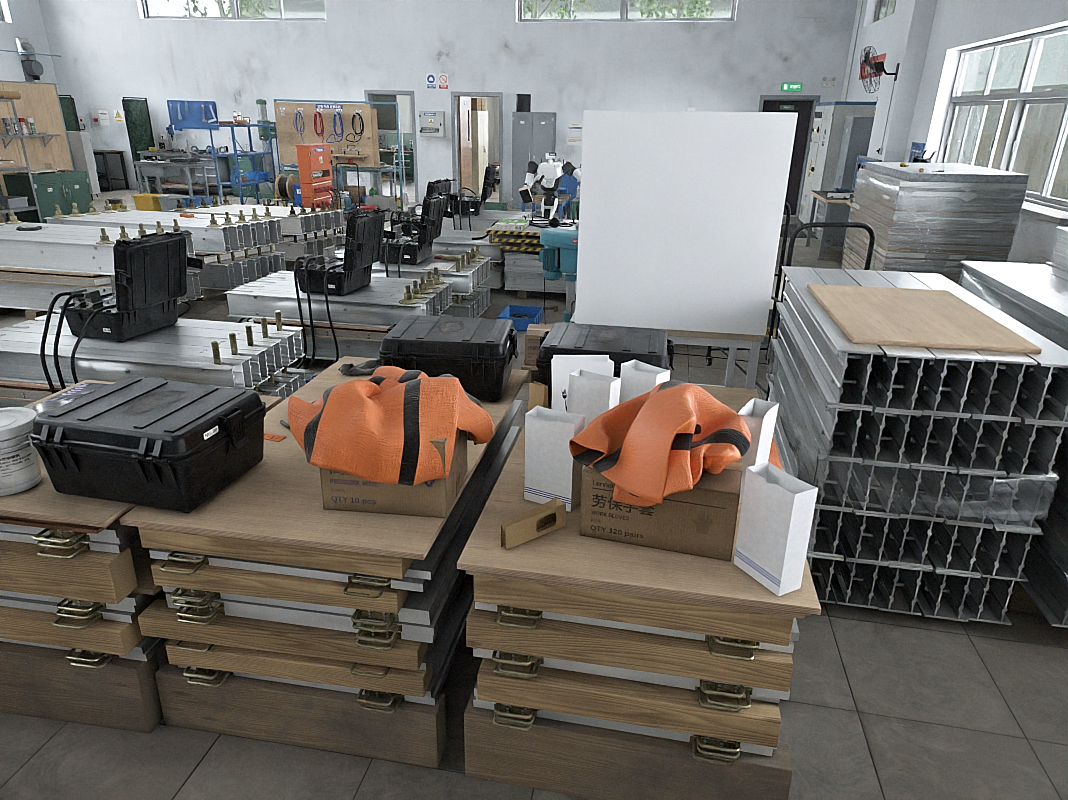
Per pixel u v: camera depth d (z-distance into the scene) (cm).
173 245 432.3
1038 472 258.5
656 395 199.4
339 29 1449.9
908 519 271.2
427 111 1459.6
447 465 200.5
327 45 1464.8
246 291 550.0
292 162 1335.2
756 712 190.5
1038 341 266.6
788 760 197.8
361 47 1454.2
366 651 209.6
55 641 223.8
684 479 175.7
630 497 187.4
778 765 196.2
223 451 213.1
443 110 1467.9
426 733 216.8
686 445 180.5
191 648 218.1
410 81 1459.8
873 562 278.6
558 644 193.4
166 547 210.0
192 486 202.5
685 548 190.8
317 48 1470.4
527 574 183.2
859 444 277.4
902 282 357.2
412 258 648.0
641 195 336.2
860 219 652.0
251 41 1489.4
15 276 639.7
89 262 628.5
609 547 193.7
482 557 188.4
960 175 540.2
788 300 377.6
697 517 186.8
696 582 180.1
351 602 205.7
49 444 203.7
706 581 180.6
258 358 414.4
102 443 201.0
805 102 1364.0
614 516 193.5
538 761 211.3
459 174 1646.8
